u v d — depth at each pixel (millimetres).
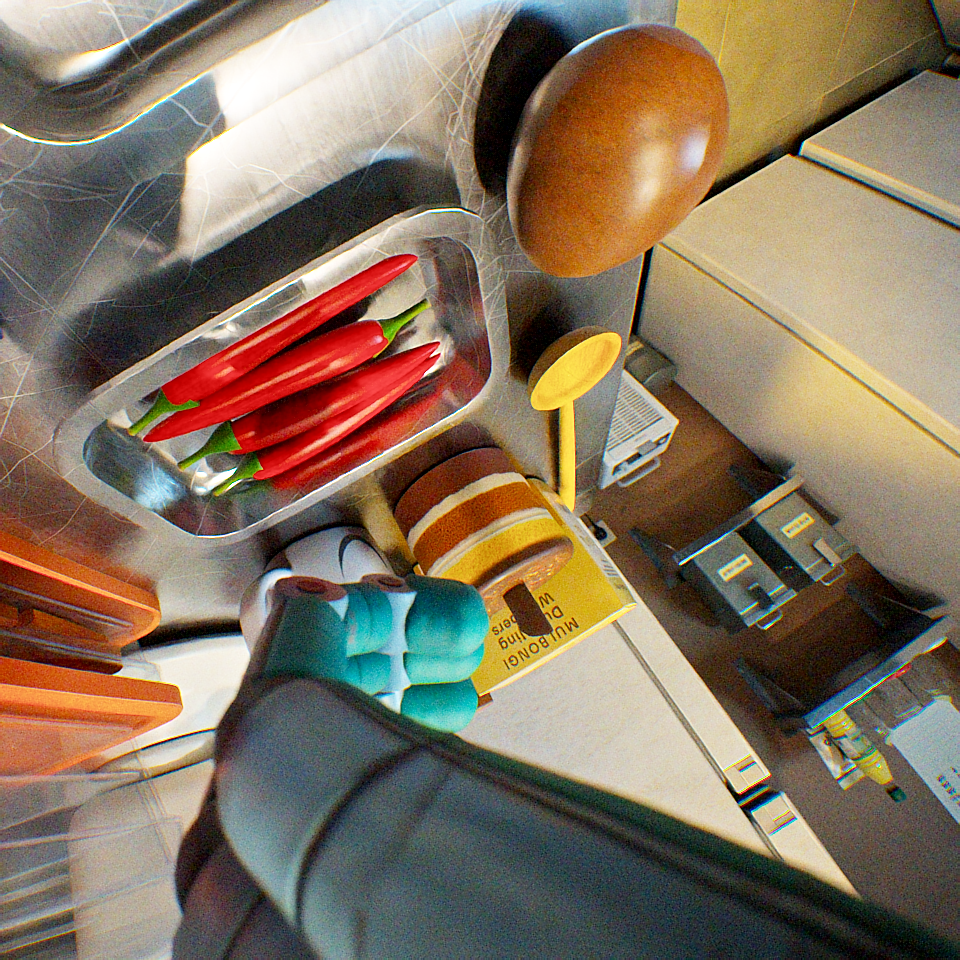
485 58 137
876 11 1258
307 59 102
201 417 175
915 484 1038
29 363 153
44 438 176
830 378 1158
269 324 159
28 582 215
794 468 1429
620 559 1611
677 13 1065
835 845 1000
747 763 597
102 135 98
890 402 1028
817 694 1191
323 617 89
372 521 318
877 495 1162
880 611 1209
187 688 342
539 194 135
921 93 1403
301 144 137
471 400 214
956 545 987
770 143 1513
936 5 1285
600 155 117
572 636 305
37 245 129
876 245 1193
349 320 189
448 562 268
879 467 1122
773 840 538
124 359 166
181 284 154
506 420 290
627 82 109
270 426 190
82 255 136
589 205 126
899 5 1271
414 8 101
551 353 225
